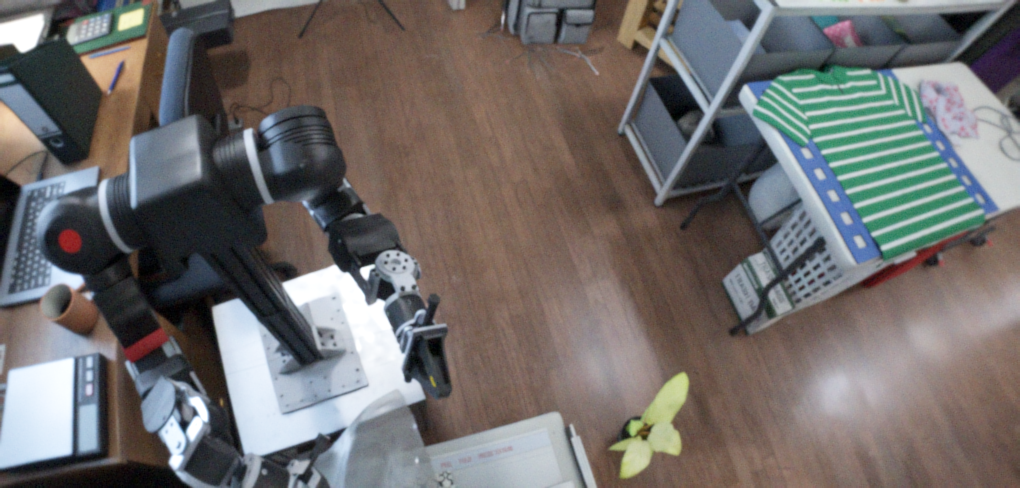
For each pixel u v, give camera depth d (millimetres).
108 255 557
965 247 2112
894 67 1638
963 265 2058
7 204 990
